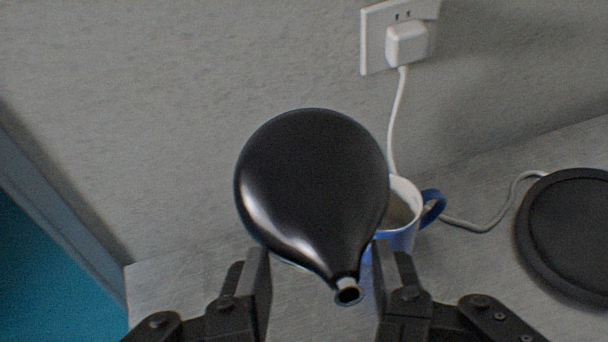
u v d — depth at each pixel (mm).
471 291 584
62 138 508
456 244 621
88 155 535
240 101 542
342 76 560
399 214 626
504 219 636
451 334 139
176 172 597
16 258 1733
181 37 461
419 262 612
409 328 124
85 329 1557
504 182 669
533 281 585
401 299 146
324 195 181
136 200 613
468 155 766
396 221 640
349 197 181
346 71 556
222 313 147
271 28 483
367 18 495
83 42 436
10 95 453
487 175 678
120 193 595
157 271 637
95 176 562
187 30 457
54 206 571
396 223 639
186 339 145
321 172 184
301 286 607
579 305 564
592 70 696
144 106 508
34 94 460
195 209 662
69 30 424
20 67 436
